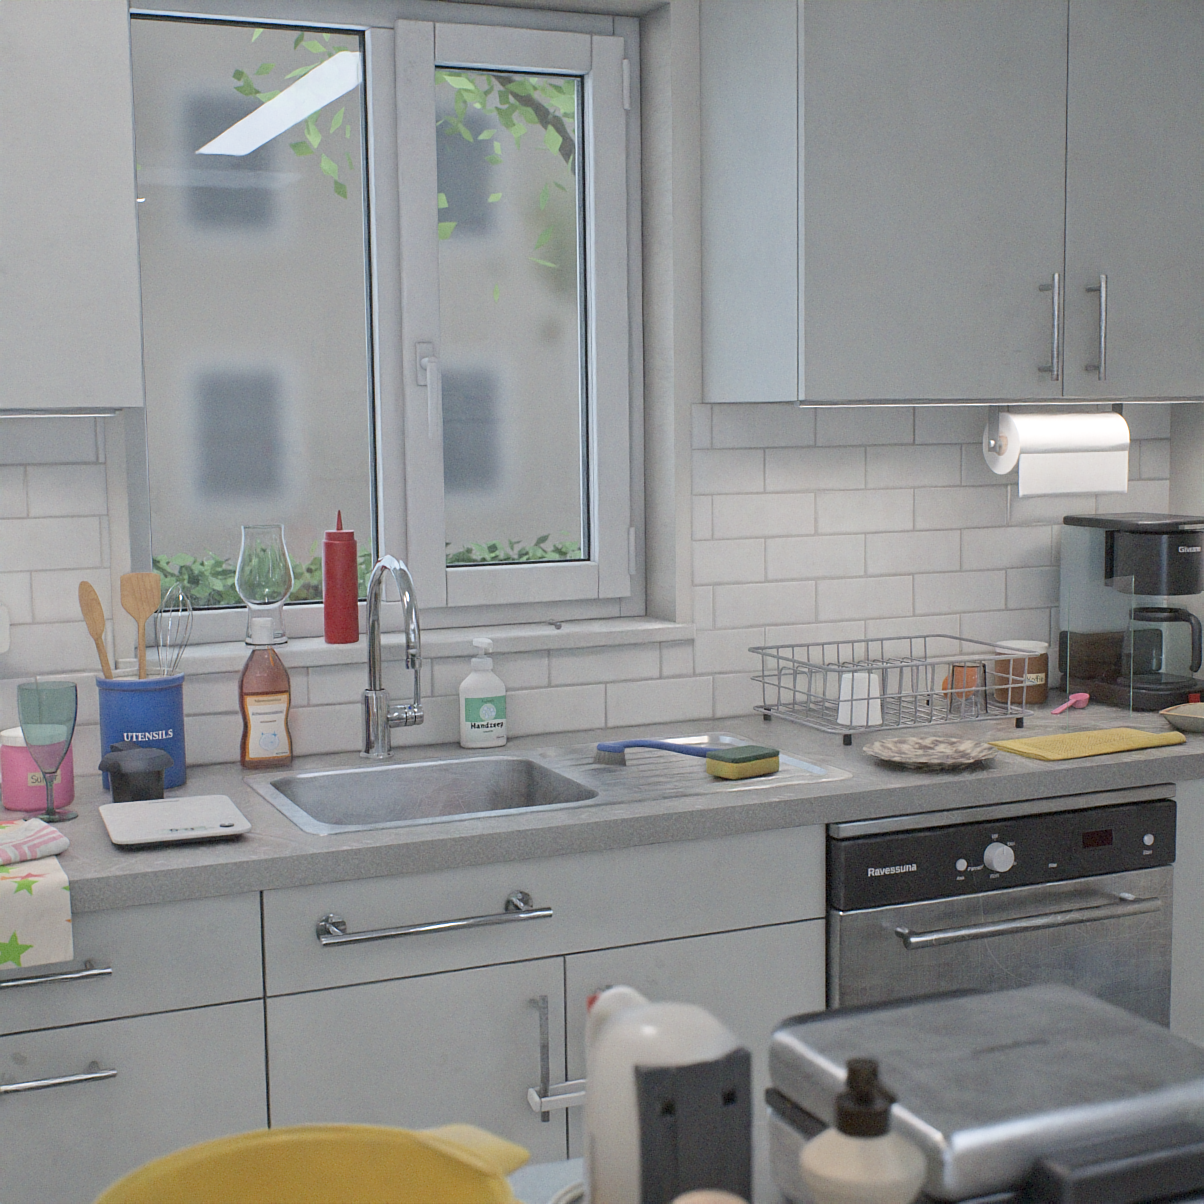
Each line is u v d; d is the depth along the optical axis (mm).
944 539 3227
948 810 2559
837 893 2499
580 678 2963
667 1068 963
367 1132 1002
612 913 2386
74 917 2102
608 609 3106
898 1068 1113
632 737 2909
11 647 2595
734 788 2493
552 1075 2373
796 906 2501
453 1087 2318
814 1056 1143
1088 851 2657
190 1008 2174
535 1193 1214
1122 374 2937
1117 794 2676
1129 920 2706
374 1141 998
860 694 2853
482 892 2308
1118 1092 1071
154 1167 956
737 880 2459
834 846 2499
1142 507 3400
